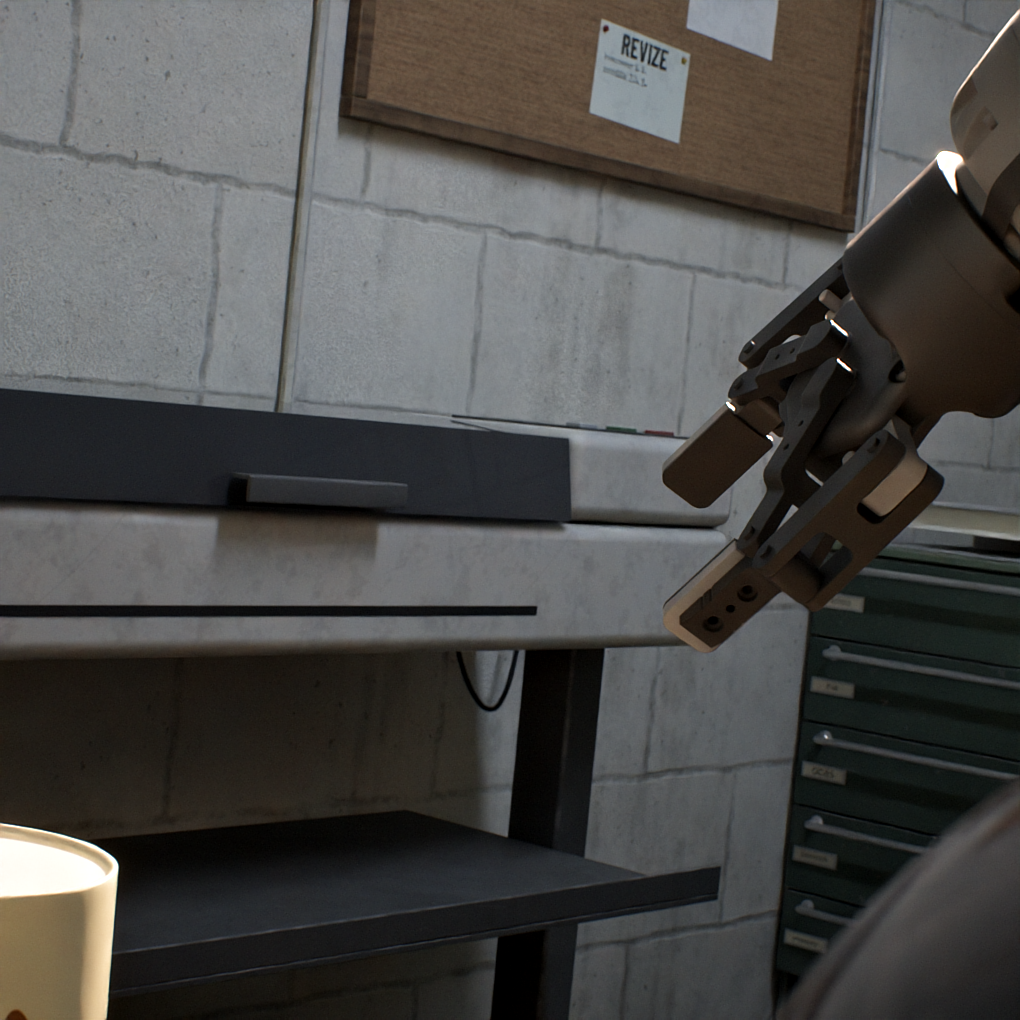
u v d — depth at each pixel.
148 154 2.418
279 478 1.972
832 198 3.388
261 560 2.006
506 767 2.967
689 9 3.080
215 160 2.489
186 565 1.940
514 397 2.906
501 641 2.265
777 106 3.259
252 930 2.006
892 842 3.293
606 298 3.026
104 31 2.356
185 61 2.443
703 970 3.355
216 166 2.491
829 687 3.419
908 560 3.355
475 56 2.770
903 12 3.509
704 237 3.177
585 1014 3.148
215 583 1.967
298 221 2.577
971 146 0.644
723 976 3.397
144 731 2.494
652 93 3.036
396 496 2.084
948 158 0.678
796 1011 0.186
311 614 2.058
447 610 2.196
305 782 2.690
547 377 2.951
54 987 0.552
